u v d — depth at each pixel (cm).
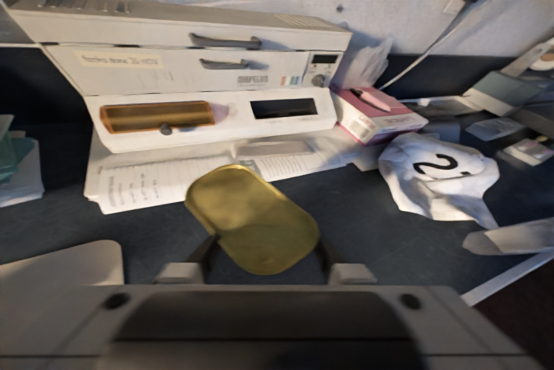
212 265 10.5
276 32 25.7
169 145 31.0
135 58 23.5
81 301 6.2
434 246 30.1
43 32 19.4
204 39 22.0
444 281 26.7
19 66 28.8
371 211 33.1
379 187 37.1
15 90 31.3
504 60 62.8
